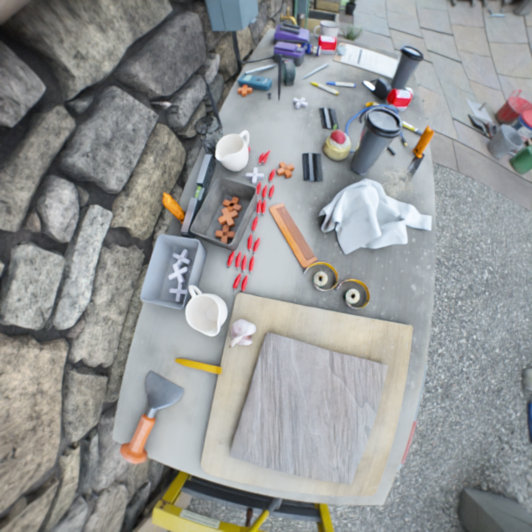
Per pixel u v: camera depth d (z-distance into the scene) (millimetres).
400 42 1980
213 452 389
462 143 1540
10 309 231
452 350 1161
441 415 1068
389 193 529
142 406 428
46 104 224
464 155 1498
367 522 926
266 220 518
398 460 385
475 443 998
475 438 1008
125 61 327
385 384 412
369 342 433
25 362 265
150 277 437
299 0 1161
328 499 371
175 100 534
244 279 477
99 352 457
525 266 1264
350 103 608
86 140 302
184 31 402
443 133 1555
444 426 1053
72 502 370
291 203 527
